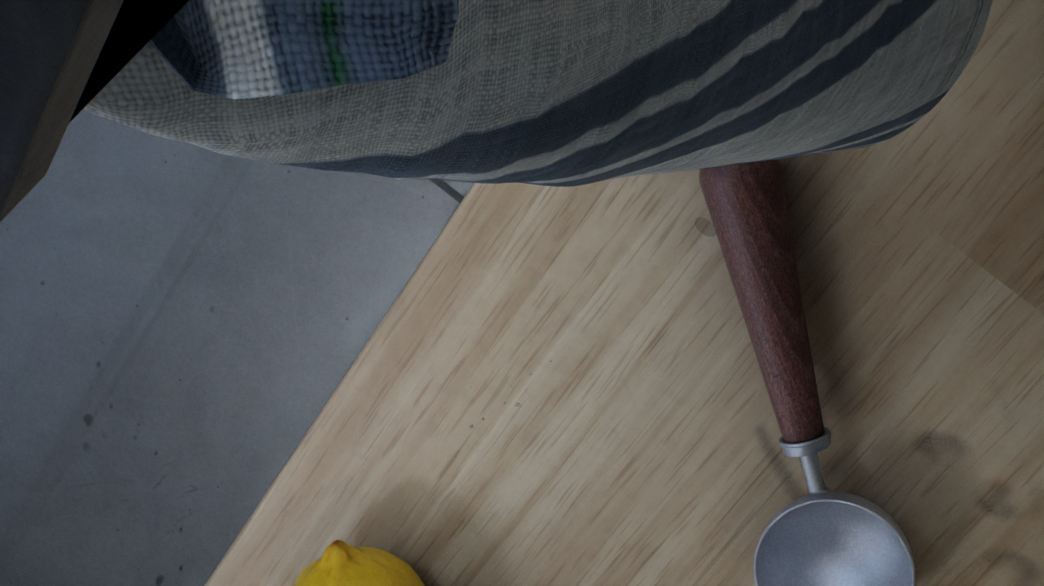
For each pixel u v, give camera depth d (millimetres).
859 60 261
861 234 438
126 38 64
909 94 310
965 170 424
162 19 65
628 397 476
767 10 206
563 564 501
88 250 1596
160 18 65
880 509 441
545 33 142
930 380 445
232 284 1555
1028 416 440
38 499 1717
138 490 1671
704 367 465
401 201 1470
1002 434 443
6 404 1690
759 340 434
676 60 182
